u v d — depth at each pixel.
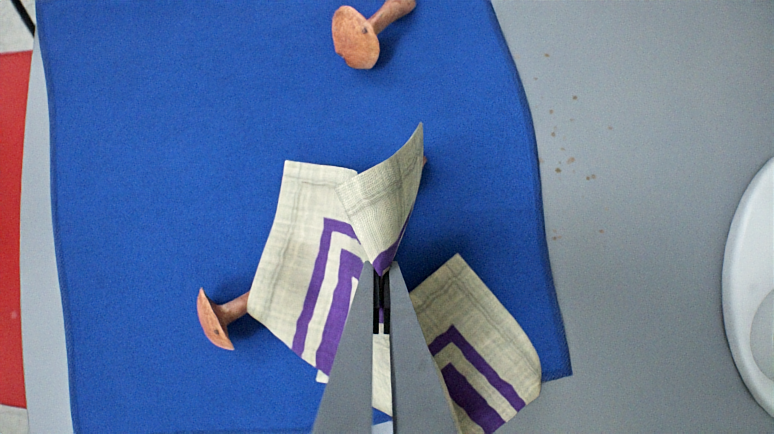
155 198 0.275
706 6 0.300
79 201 0.273
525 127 0.283
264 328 0.267
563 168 0.284
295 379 0.264
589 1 0.298
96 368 0.261
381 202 0.171
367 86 0.286
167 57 0.286
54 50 0.284
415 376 0.116
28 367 0.263
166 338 0.265
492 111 0.284
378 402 0.227
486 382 0.252
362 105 0.284
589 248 0.278
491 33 0.290
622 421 0.266
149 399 0.260
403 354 0.124
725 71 0.295
